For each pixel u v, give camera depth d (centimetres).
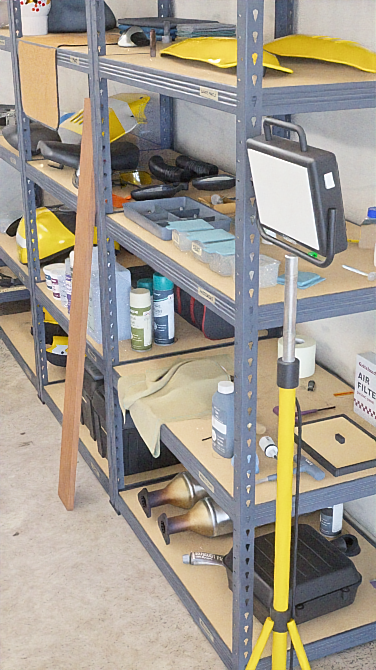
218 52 201.4
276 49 219.1
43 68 291.6
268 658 222.0
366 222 222.3
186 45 217.3
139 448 301.1
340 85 177.5
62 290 325.4
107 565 269.5
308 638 228.5
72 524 289.9
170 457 307.9
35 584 261.4
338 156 254.5
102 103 250.9
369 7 230.9
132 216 251.0
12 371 403.4
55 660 232.2
